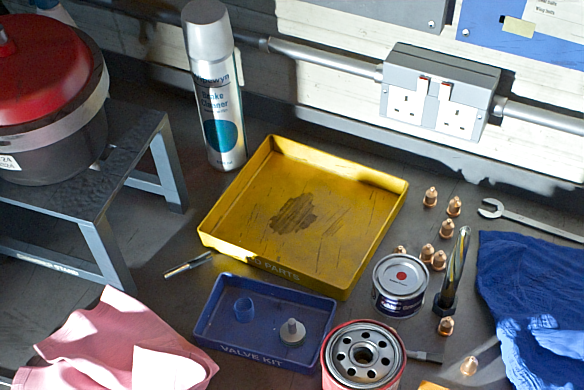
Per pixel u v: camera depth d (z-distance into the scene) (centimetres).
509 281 90.6
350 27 88.1
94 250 82.0
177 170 92.7
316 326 88.8
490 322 88.7
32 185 79.1
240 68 102.2
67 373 83.4
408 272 87.4
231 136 97.3
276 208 98.7
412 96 87.4
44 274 94.8
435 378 85.0
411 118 90.4
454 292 85.2
